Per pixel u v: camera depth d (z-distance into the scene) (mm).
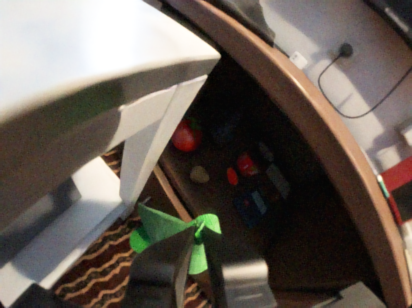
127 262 356
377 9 166
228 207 311
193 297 380
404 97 233
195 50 69
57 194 150
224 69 355
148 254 62
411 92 215
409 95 221
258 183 400
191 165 321
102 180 259
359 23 254
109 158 492
